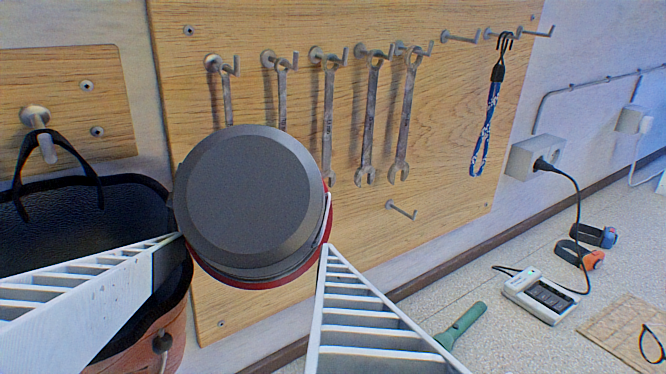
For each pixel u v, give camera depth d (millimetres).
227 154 169
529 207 1044
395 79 556
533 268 866
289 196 168
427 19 548
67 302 109
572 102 953
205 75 398
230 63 409
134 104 385
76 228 344
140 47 369
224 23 390
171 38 367
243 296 544
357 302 123
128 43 363
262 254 162
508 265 923
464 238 896
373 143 579
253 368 620
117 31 354
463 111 680
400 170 641
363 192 608
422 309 788
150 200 346
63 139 285
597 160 1210
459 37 560
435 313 782
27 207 308
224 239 161
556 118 936
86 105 348
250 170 168
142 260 150
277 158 171
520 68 733
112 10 346
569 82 904
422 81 590
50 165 349
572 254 930
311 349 90
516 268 915
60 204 322
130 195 345
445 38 577
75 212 331
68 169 373
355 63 504
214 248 160
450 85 632
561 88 892
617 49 987
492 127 754
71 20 332
